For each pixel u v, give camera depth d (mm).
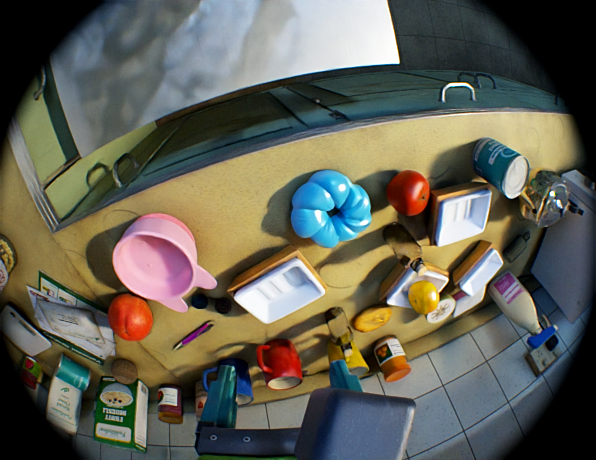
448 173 391
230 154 336
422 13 878
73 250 347
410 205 341
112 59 279
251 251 413
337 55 350
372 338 627
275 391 659
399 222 431
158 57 301
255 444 111
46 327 431
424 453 436
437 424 486
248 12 289
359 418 51
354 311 545
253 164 336
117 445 412
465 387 535
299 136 336
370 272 486
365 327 565
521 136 366
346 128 330
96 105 314
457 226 422
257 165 338
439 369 604
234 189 351
